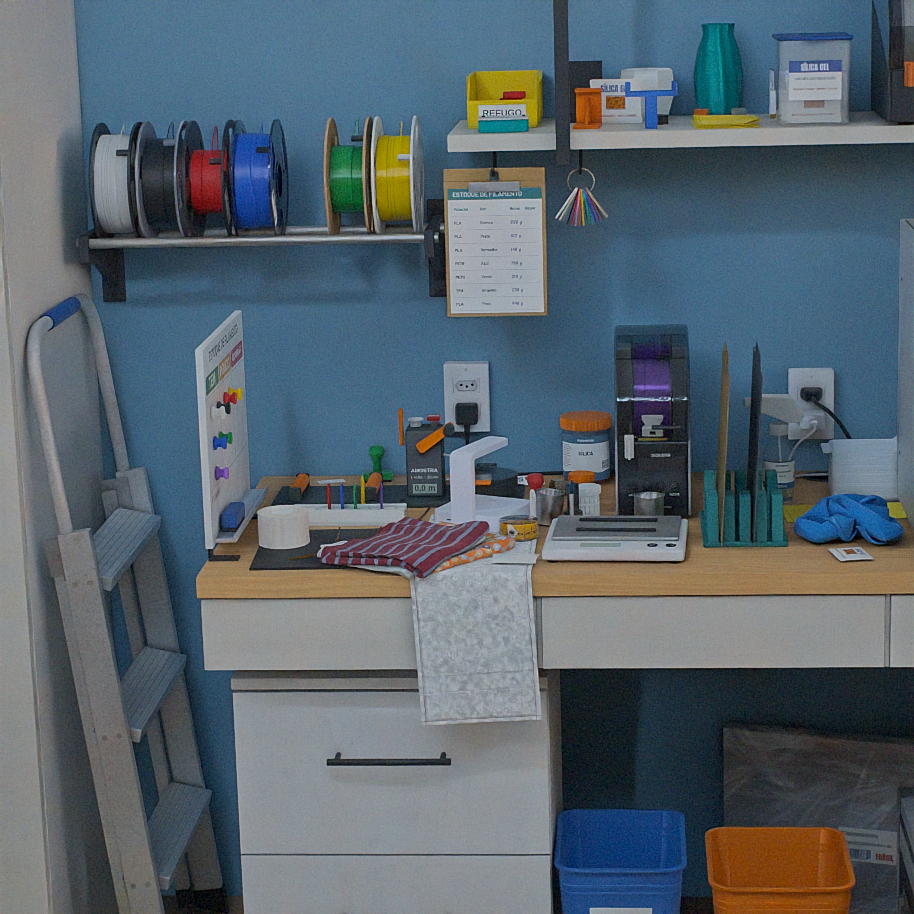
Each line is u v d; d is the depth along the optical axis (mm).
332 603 3455
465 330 4004
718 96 3784
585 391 4013
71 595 3630
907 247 3586
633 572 3416
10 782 3652
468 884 3611
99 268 3926
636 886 3578
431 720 3466
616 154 3920
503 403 4027
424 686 3456
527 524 3583
